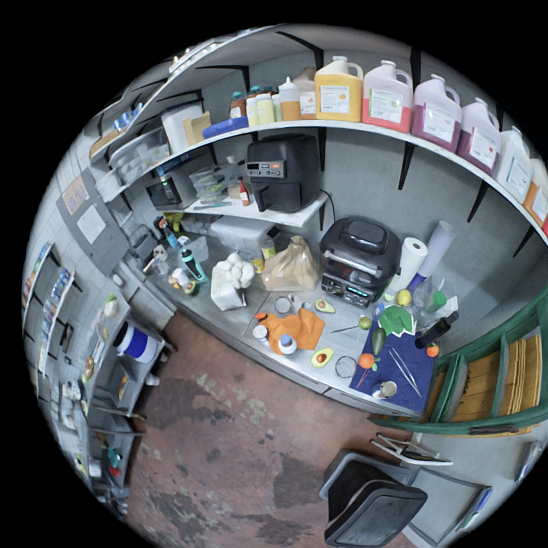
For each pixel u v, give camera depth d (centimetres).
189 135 42.2
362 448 112.1
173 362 157.2
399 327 74.7
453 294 92.6
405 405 58.5
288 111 31.7
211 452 110.9
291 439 121.0
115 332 83.1
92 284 76.0
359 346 74.0
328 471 94.9
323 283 78.4
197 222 133.2
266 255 97.7
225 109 50.2
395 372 66.5
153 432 112.0
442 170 43.9
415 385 61.7
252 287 93.1
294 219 69.7
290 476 102.0
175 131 38.7
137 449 93.4
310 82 24.8
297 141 45.3
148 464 86.3
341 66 13.1
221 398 139.8
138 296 135.1
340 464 81.0
